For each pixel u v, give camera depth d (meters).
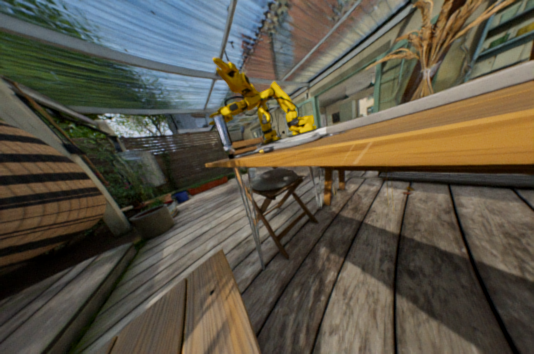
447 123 0.068
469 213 0.848
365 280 0.584
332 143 0.113
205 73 2.036
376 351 0.444
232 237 1.058
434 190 1.088
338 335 0.473
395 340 0.481
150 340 0.251
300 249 0.785
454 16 0.310
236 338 0.213
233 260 0.834
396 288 0.555
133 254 1.207
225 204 1.815
